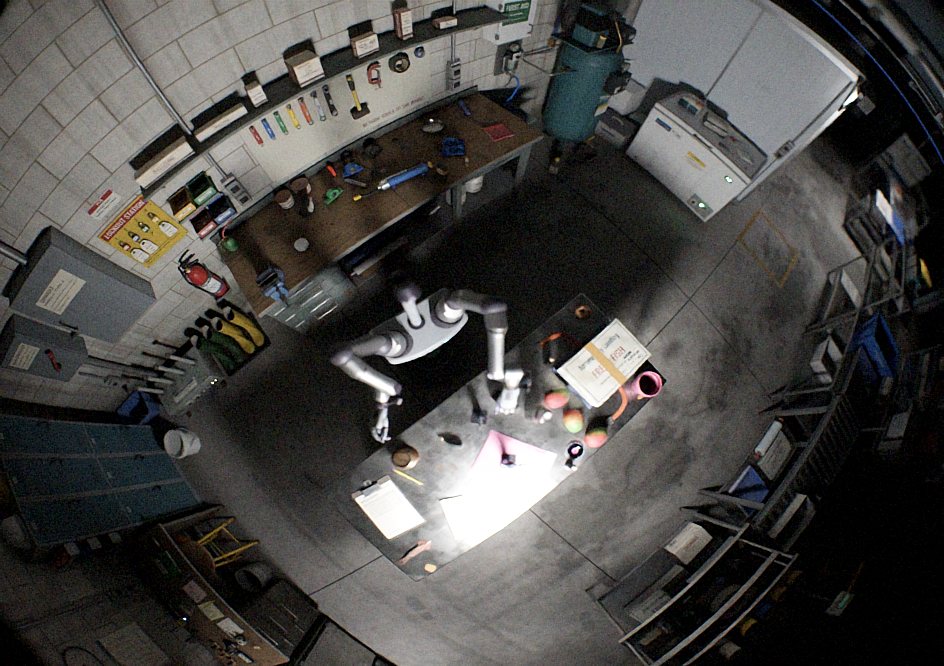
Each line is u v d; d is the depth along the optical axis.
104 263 1.257
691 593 1.388
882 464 1.991
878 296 2.104
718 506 2.346
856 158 4.237
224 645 1.105
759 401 2.641
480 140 2.225
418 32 1.470
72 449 1.211
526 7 1.626
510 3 1.536
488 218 3.037
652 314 2.845
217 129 1.203
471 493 1.598
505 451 1.660
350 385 2.580
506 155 2.212
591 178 3.235
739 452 2.497
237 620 1.213
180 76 0.923
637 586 1.943
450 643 1.934
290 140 1.732
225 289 2.202
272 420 2.460
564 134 2.959
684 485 2.415
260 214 2.004
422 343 1.875
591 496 2.393
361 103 1.841
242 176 1.707
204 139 1.195
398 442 1.660
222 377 2.458
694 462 2.475
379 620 1.984
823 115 1.673
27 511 0.544
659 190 3.253
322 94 1.592
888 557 1.767
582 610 2.062
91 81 0.581
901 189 2.923
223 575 1.964
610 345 1.696
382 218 2.013
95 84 0.608
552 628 2.002
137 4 0.462
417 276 2.854
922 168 2.290
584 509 2.360
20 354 0.876
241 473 2.306
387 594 2.078
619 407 1.749
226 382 2.520
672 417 2.590
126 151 0.994
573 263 2.946
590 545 2.264
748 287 2.983
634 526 2.312
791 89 1.768
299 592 2.012
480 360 2.679
